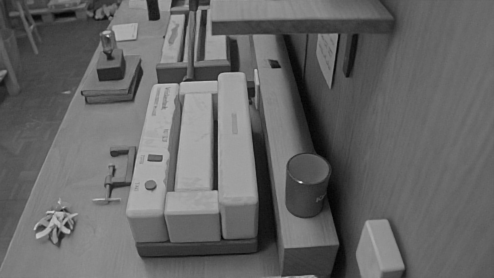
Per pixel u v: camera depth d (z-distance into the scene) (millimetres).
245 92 958
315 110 1006
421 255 446
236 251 797
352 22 482
